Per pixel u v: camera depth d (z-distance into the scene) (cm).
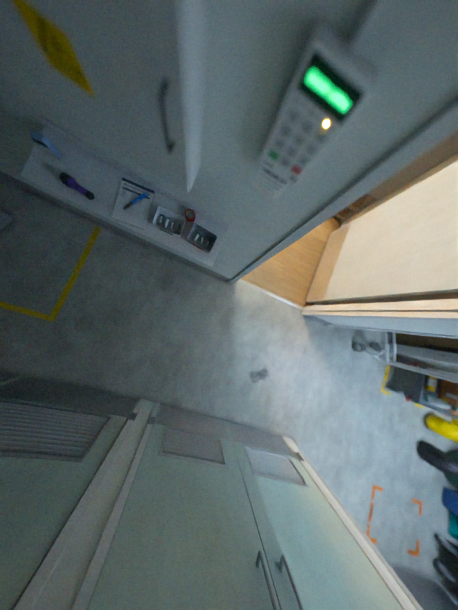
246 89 34.6
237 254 103.6
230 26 29.5
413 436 225.0
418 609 94.3
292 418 188.5
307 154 38.2
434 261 103.4
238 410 174.6
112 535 70.1
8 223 135.7
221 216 73.3
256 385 179.9
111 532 70.7
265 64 31.2
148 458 102.8
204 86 36.6
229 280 169.1
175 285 163.2
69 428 106.0
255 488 111.3
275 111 35.7
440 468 208.8
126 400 144.8
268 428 181.6
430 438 230.5
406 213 131.1
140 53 28.1
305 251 198.2
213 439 137.6
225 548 79.3
